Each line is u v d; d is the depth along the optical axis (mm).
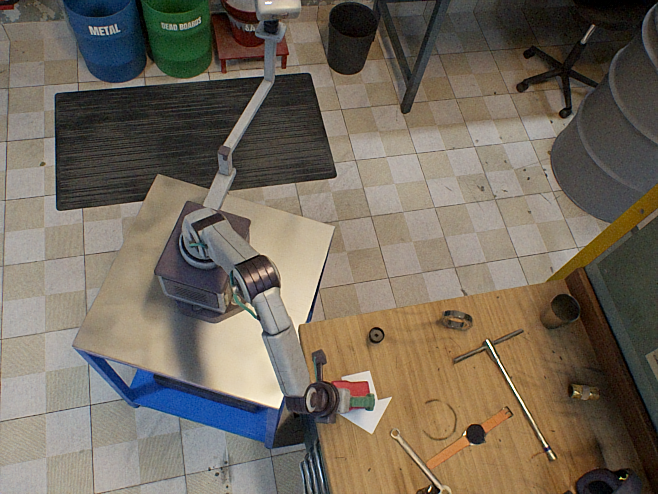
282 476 2040
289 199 2561
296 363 973
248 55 2765
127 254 1529
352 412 1284
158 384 1976
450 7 3203
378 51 3039
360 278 2429
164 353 1423
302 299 1533
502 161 2809
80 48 2597
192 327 1461
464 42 3150
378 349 1359
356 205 2590
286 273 1562
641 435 1298
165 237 1565
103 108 2650
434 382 1339
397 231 2556
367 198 2615
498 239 2603
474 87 3008
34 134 2547
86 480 1955
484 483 1251
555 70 2986
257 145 2664
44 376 2091
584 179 2628
